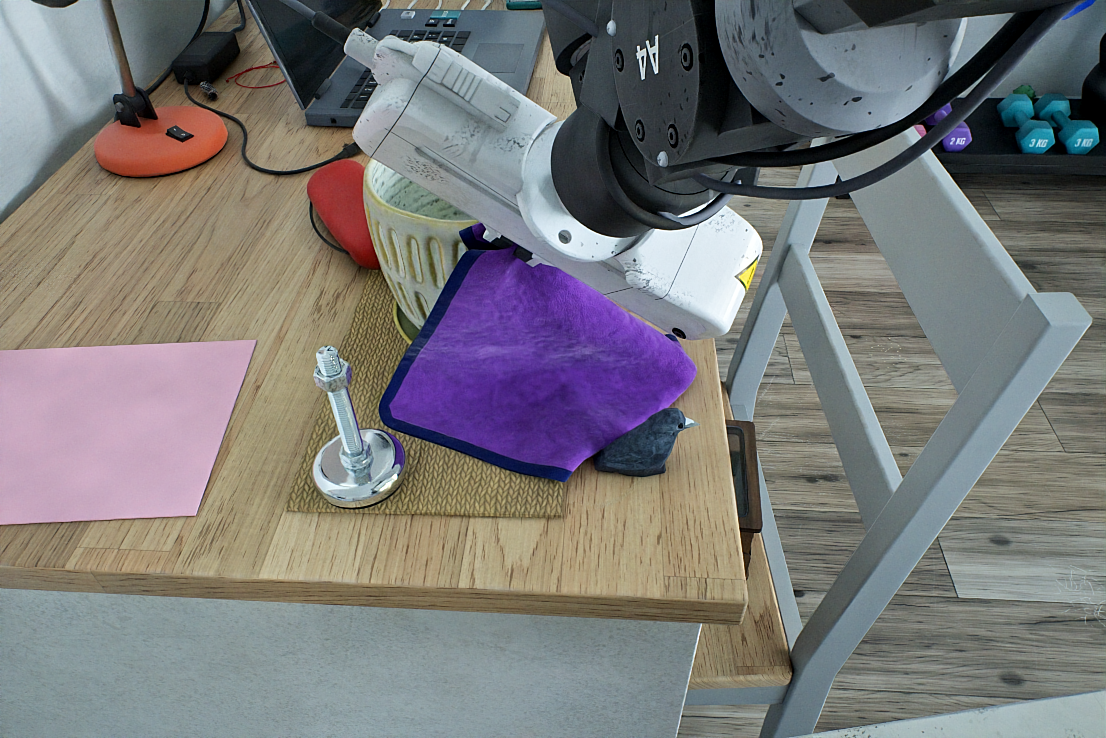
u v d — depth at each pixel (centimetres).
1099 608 122.6
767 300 85.7
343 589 44.9
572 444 49.6
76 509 48.3
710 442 51.5
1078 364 163.1
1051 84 232.0
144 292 64.6
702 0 17.6
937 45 16.5
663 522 47.0
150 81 99.5
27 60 78.3
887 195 61.1
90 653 55.1
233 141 83.9
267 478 50.0
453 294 46.0
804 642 68.2
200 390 55.8
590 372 54.0
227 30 108.1
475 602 44.9
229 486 49.6
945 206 53.0
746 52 16.4
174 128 79.8
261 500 48.7
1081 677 114.7
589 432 50.4
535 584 44.1
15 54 76.7
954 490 51.2
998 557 129.7
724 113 18.8
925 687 114.0
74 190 77.0
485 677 53.7
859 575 59.5
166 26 102.7
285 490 49.3
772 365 164.6
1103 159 199.5
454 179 35.2
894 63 16.3
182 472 50.3
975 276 49.0
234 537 46.7
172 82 95.6
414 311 54.2
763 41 16.0
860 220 204.2
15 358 58.6
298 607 48.7
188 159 78.6
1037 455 145.4
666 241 34.5
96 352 59.0
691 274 34.9
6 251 69.4
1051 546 131.0
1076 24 220.1
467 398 53.9
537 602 44.5
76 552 46.2
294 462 50.9
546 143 33.7
